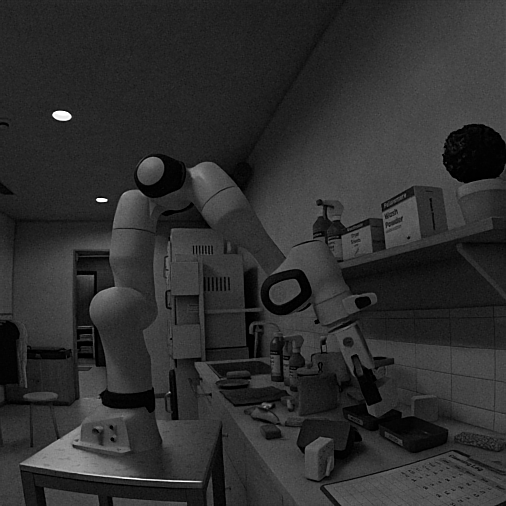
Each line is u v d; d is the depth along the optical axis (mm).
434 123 898
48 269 4490
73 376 4333
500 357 685
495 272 619
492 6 637
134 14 1342
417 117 966
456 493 455
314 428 725
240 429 932
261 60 1737
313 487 567
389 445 718
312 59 1668
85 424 764
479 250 614
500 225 492
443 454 611
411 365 1002
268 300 740
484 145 569
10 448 2452
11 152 2491
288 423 926
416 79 950
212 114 2272
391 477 557
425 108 927
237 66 1782
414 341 995
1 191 3351
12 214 4139
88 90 1868
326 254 724
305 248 729
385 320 1145
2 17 1202
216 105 2165
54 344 4371
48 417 3447
